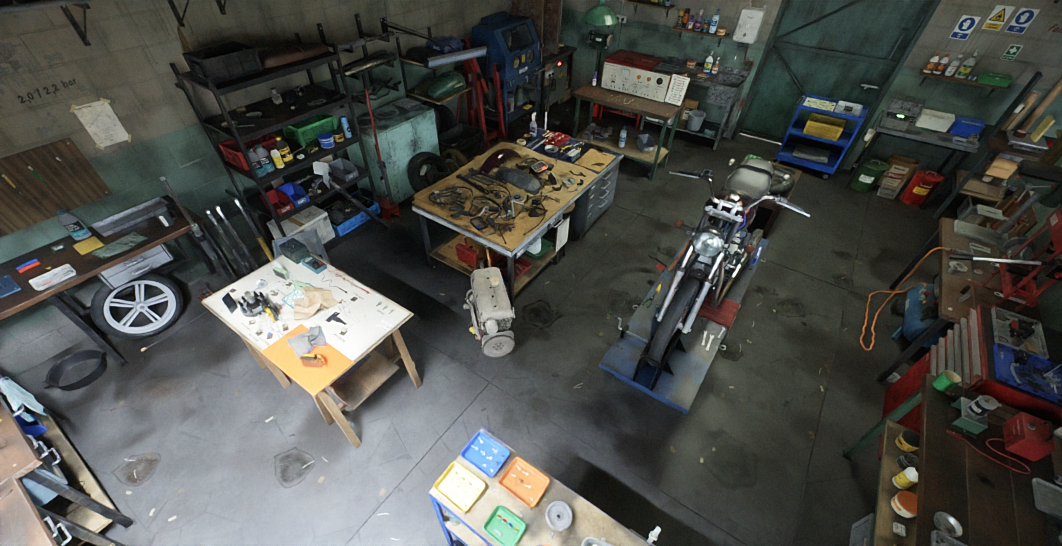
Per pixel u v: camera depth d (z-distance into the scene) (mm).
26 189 2984
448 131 5662
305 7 3982
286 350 2573
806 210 5119
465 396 3277
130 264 3159
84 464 2758
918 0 4781
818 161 5598
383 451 2963
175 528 2608
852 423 3144
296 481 2813
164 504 2705
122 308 3772
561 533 1835
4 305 2751
